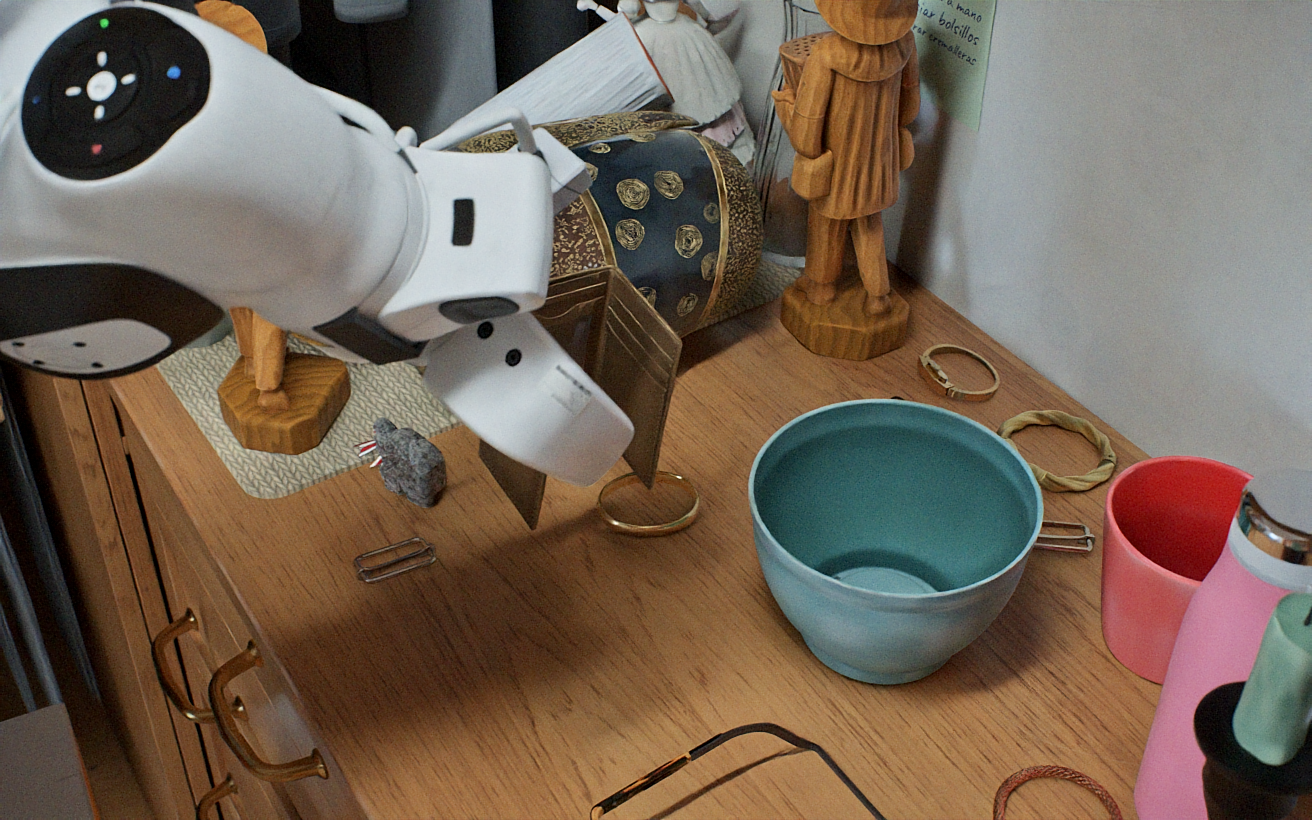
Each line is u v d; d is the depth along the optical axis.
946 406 1.129
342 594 0.985
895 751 0.891
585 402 0.706
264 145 0.578
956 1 1.107
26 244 0.601
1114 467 1.067
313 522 1.035
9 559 1.497
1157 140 0.993
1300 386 0.960
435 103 1.478
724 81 1.269
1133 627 0.907
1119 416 1.106
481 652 0.948
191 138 0.557
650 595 0.985
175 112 0.555
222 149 0.565
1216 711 0.680
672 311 1.092
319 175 0.604
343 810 1.016
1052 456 1.087
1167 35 0.959
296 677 0.933
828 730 0.903
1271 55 0.900
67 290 0.606
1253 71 0.914
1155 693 0.924
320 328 0.657
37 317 0.612
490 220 0.665
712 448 1.093
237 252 0.597
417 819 0.855
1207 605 0.757
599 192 1.057
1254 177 0.938
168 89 0.557
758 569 1.002
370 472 1.074
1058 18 1.032
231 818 1.549
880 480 0.984
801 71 1.082
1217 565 0.757
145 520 2.087
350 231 0.631
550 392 0.697
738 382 1.150
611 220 1.053
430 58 1.453
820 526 0.982
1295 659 0.628
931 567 0.979
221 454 1.081
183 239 0.584
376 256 0.645
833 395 1.138
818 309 1.170
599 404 0.712
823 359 1.171
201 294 0.630
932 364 1.145
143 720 1.545
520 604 0.979
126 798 1.856
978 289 1.194
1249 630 0.737
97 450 1.303
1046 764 0.884
